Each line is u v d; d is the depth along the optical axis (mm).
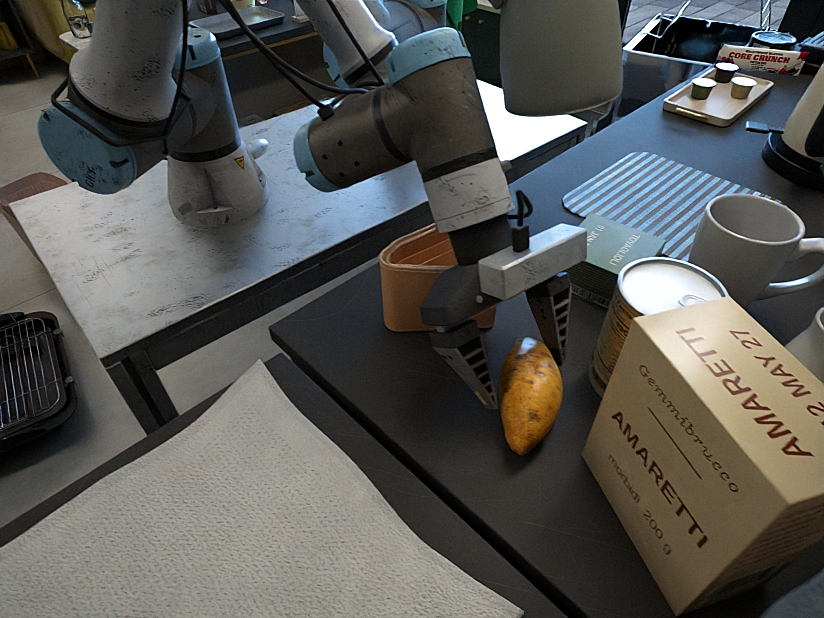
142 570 365
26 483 1394
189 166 642
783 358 300
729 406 277
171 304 576
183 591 355
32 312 1723
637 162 775
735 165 772
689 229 654
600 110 3052
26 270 2031
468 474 420
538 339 524
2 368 1618
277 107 1963
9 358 1553
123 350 535
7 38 3234
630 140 830
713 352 304
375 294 573
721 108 900
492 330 534
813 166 718
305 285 659
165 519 391
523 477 417
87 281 605
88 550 374
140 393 585
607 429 382
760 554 290
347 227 679
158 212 706
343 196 732
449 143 386
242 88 1832
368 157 424
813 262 609
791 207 691
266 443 436
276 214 701
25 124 2957
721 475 277
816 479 247
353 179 451
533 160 850
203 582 359
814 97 703
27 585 357
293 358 528
